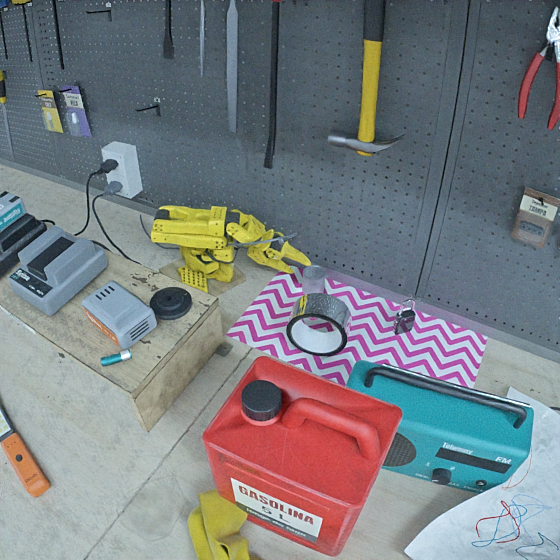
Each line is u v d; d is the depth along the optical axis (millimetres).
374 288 963
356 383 633
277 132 848
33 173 1374
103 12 851
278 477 464
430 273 865
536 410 742
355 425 457
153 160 1053
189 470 686
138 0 796
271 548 592
